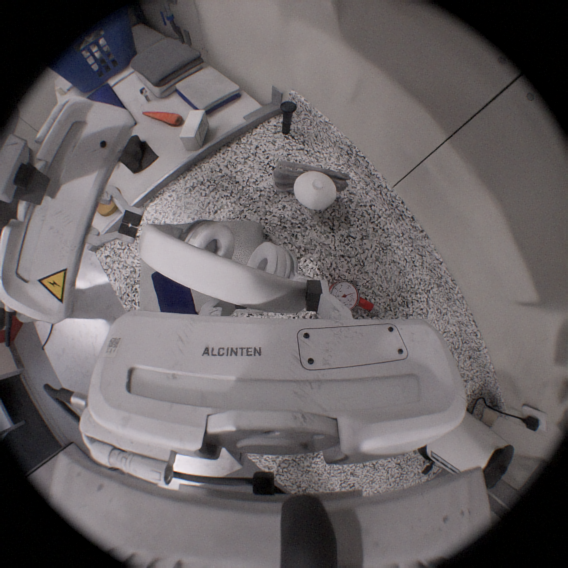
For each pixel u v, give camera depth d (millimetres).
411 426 70
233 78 573
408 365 103
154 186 432
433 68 172
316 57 303
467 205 291
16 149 58
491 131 173
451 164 269
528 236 209
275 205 471
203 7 321
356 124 379
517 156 161
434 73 178
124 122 144
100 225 493
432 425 70
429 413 75
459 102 183
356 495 55
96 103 121
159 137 515
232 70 535
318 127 461
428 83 198
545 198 154
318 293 156
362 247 477
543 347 249
